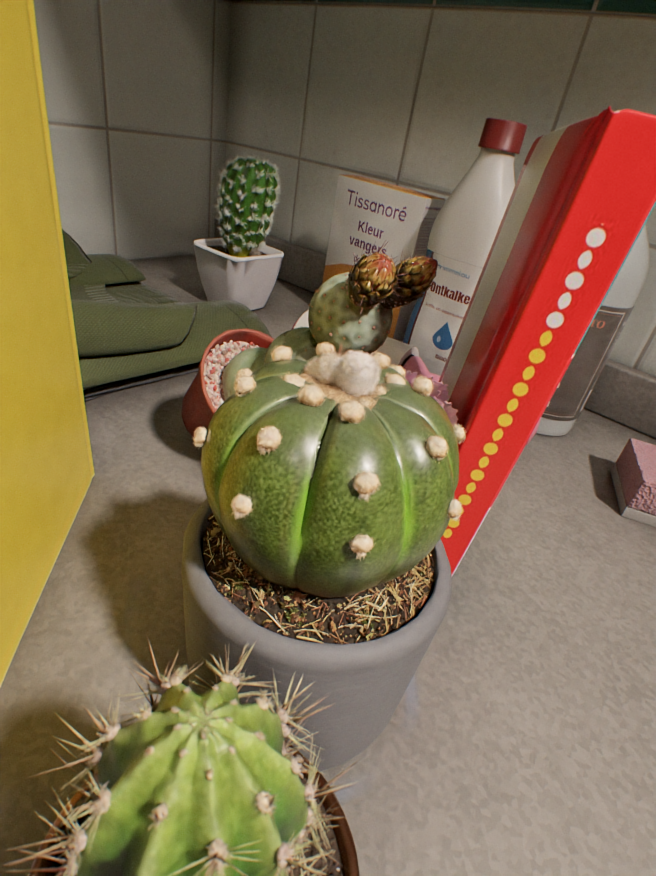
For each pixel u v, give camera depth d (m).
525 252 0.172
